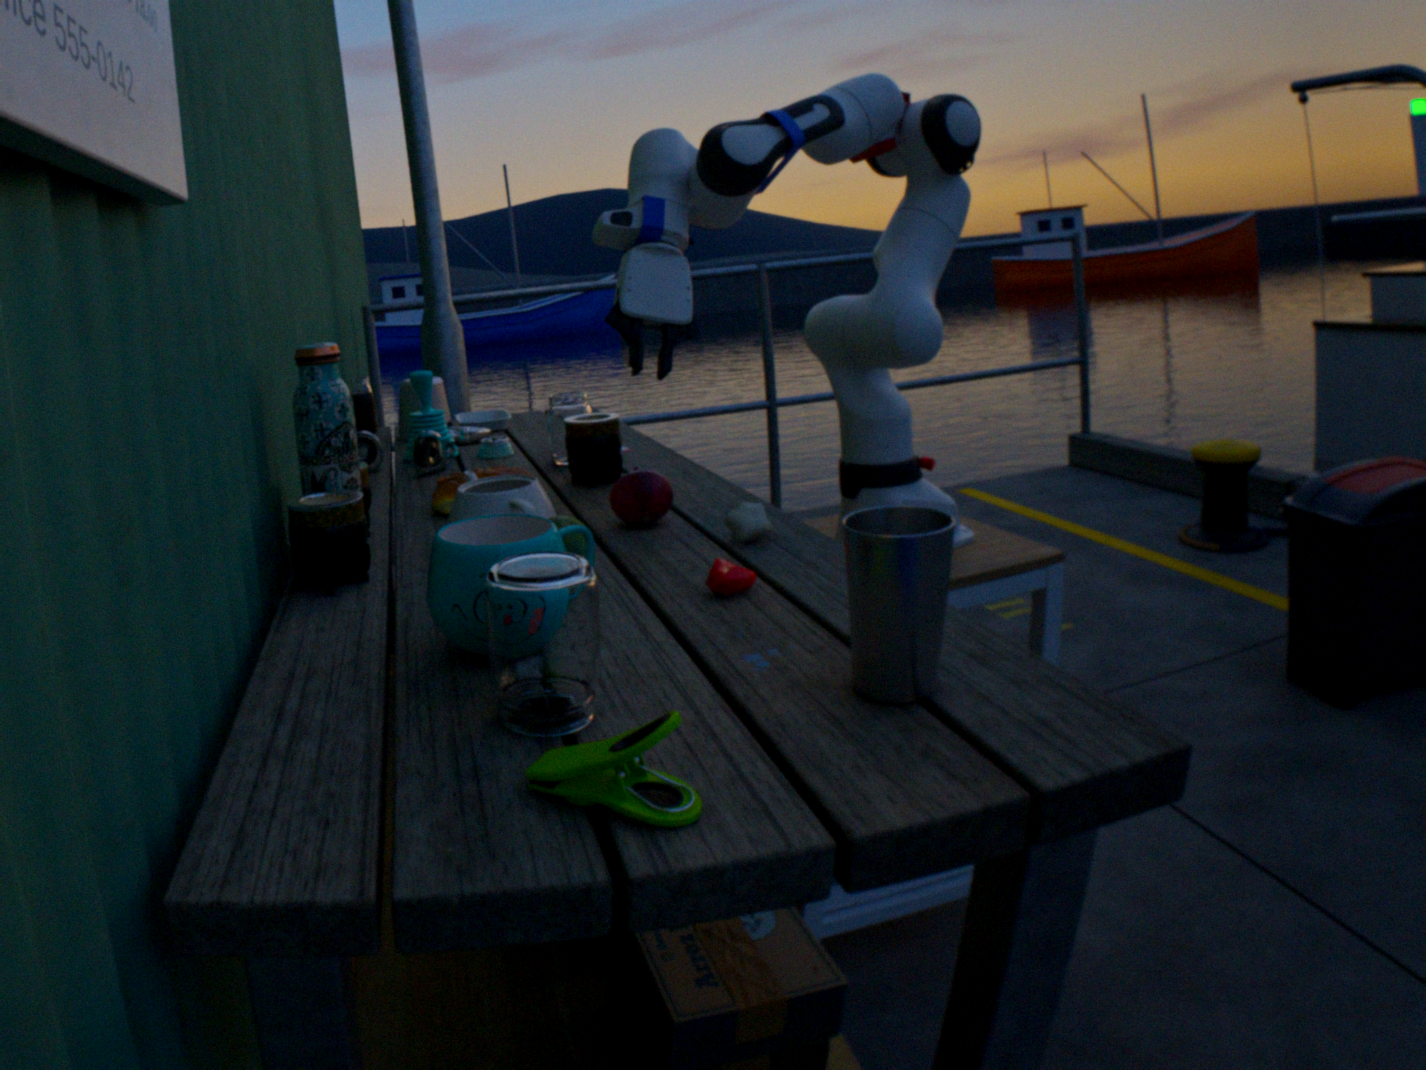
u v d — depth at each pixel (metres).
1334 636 1.175
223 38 1.108
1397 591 1.093
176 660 0.600
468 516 0.986
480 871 0.426
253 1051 0.621
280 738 0.617
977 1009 0.438
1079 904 0.409
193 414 0.744
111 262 0.580
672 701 0.582
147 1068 0.436
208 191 0.894
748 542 0.904
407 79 2.751
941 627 0.495
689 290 1.114
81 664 0.440
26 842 0.355
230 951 0.424
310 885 0.433
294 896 0.425
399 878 0.430
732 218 1.154
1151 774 0.356
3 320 0.418
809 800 0.439
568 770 0.474
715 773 0.478
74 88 0.423
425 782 0.530
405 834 0.473
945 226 1.129
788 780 0.471
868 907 1.030
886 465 1.132
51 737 0.376
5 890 0.304
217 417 0.824
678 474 1.274
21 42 0.359
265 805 0.524
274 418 1.199
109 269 0.578
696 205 1.154
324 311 2.185
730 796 0.450
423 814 0.492
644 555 0.924
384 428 2.164
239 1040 0.609
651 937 0.735
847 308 1.179
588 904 0.400
